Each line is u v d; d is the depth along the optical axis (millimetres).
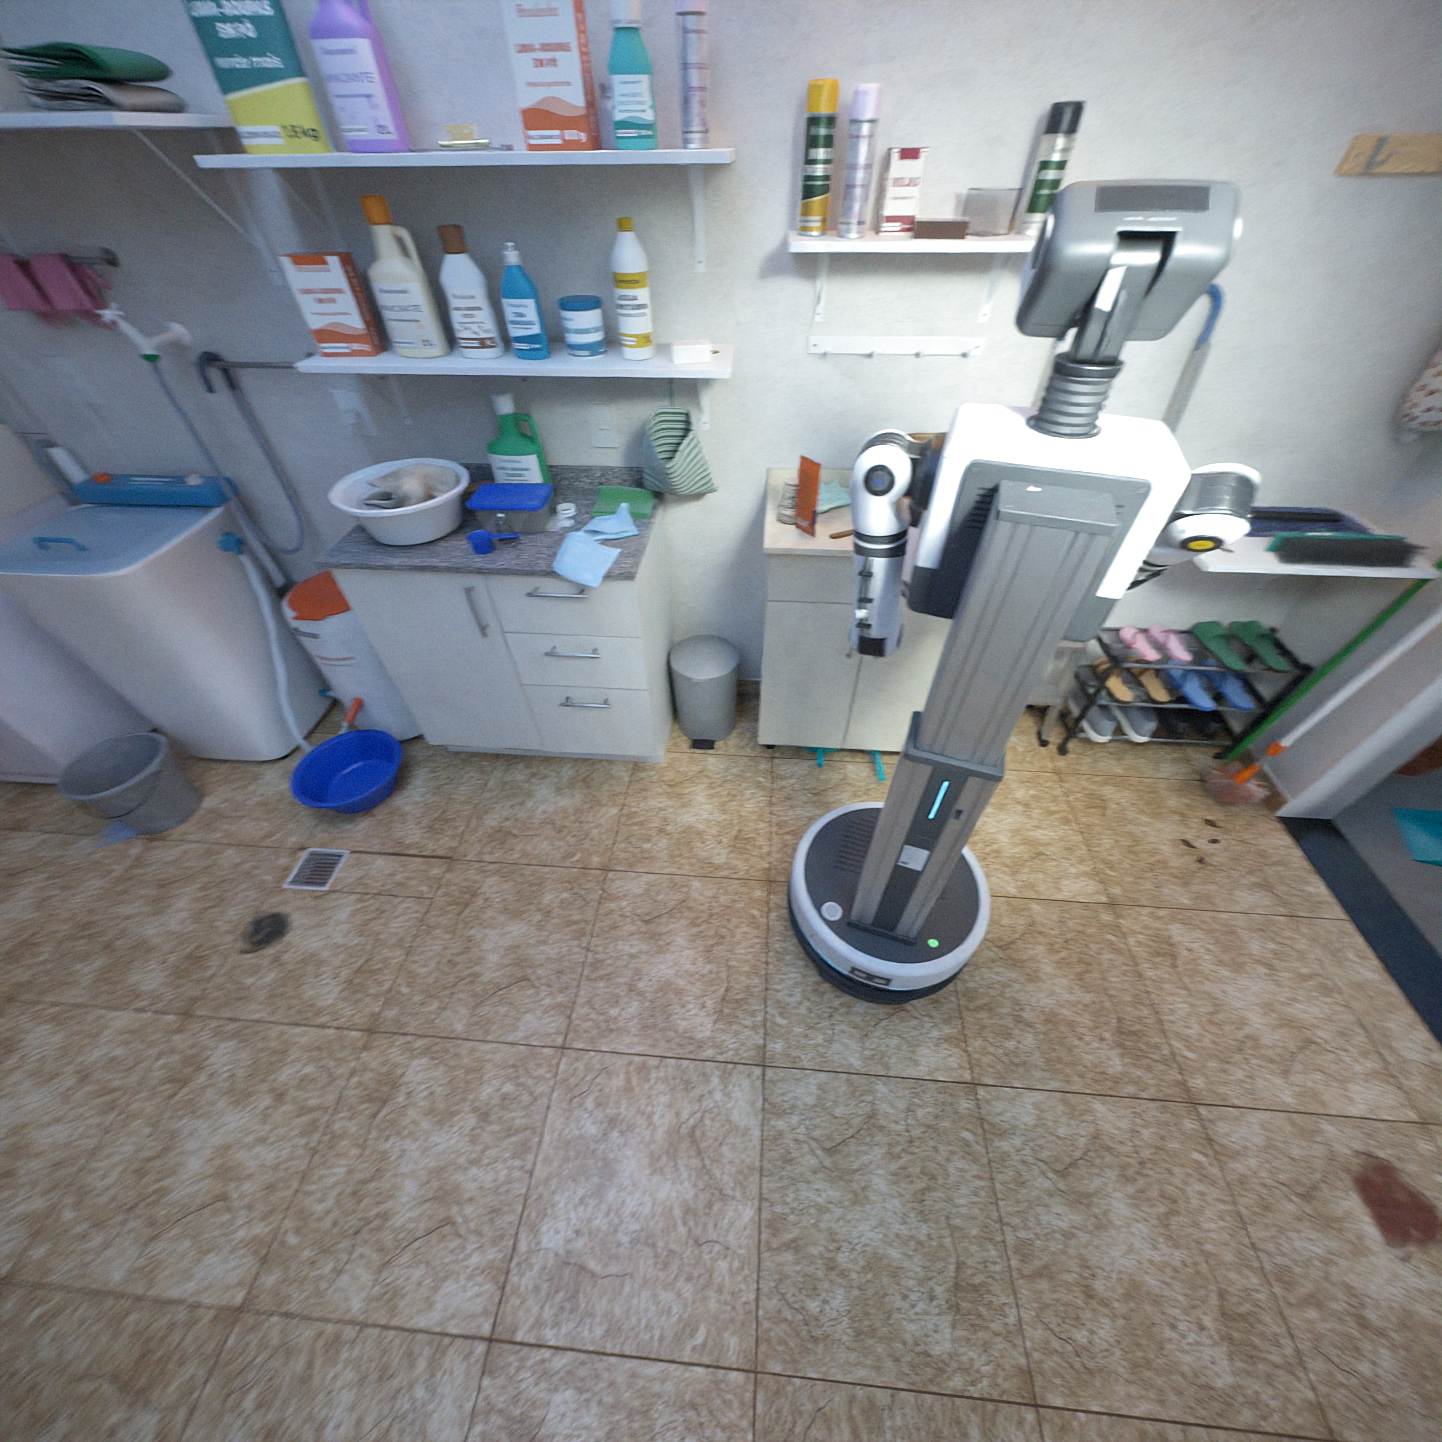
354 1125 1390
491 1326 1153
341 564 1549
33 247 1514
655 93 1227
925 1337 1137
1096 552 677
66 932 1737
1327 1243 1228
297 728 2087
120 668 1841
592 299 1381
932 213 1328
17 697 1869
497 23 1174
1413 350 1438
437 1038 1523
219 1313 1169
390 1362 1120
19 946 1708
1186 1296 1174
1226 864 1863
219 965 1664
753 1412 1073
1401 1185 1294
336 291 1386
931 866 1178
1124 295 647
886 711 1942
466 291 1358
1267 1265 1205
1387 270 1336
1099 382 702
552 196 1359
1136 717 2072
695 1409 1075
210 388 1626
